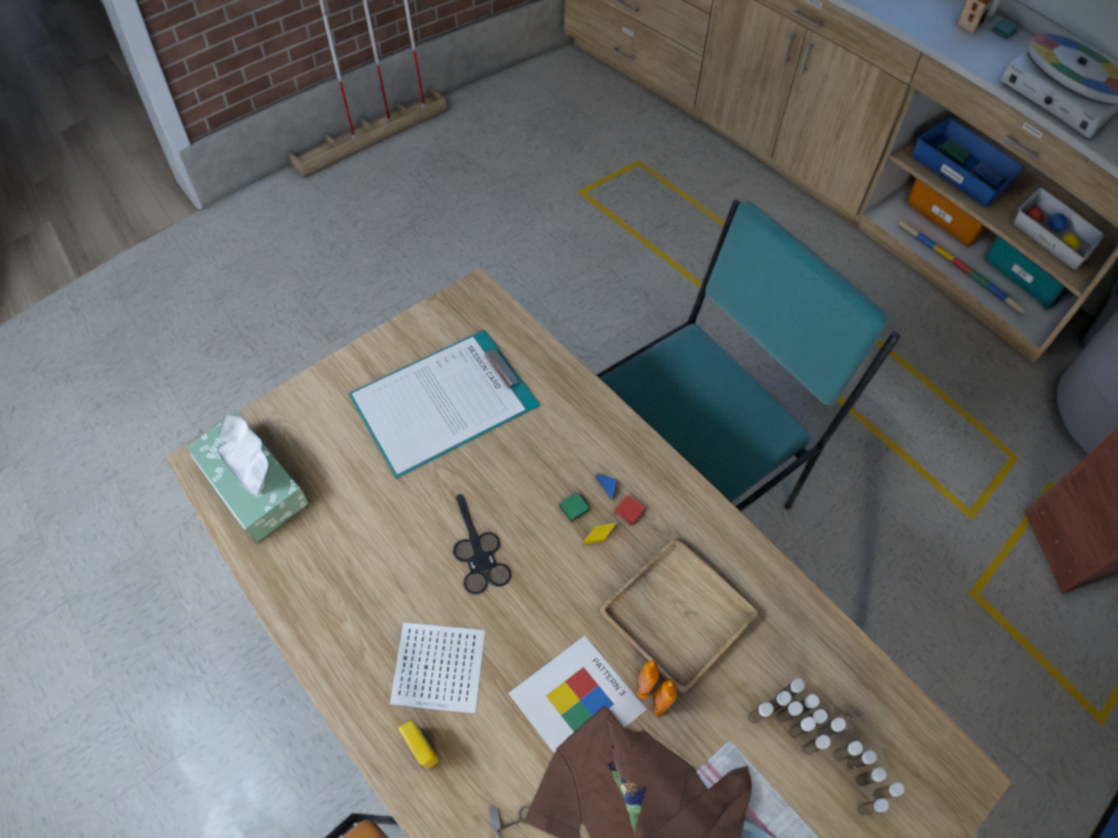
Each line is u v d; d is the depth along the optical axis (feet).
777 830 3.375
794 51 8.273
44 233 9.195
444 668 3.828
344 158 9.967
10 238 9.162
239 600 6.451
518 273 8.745
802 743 3.623
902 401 7.829
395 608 4.010
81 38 12.463
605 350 8.122
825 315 5.119
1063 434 7.628
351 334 8.189
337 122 9.934
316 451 4.554
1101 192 6.154
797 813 3.423
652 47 10.114
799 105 8.711
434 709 3.710
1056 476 7.316
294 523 4.277
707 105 9.967
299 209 9.363
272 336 8.162
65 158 10.166
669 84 10.305
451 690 3.763
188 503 6.978
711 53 9.330
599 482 4.468
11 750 5.522
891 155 8.170
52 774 5.449
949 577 6.676
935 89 7.084
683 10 9.238
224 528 4.244
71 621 6.241
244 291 8.545
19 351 8.020
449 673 3.814
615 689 3.784
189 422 7.503
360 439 4.609
